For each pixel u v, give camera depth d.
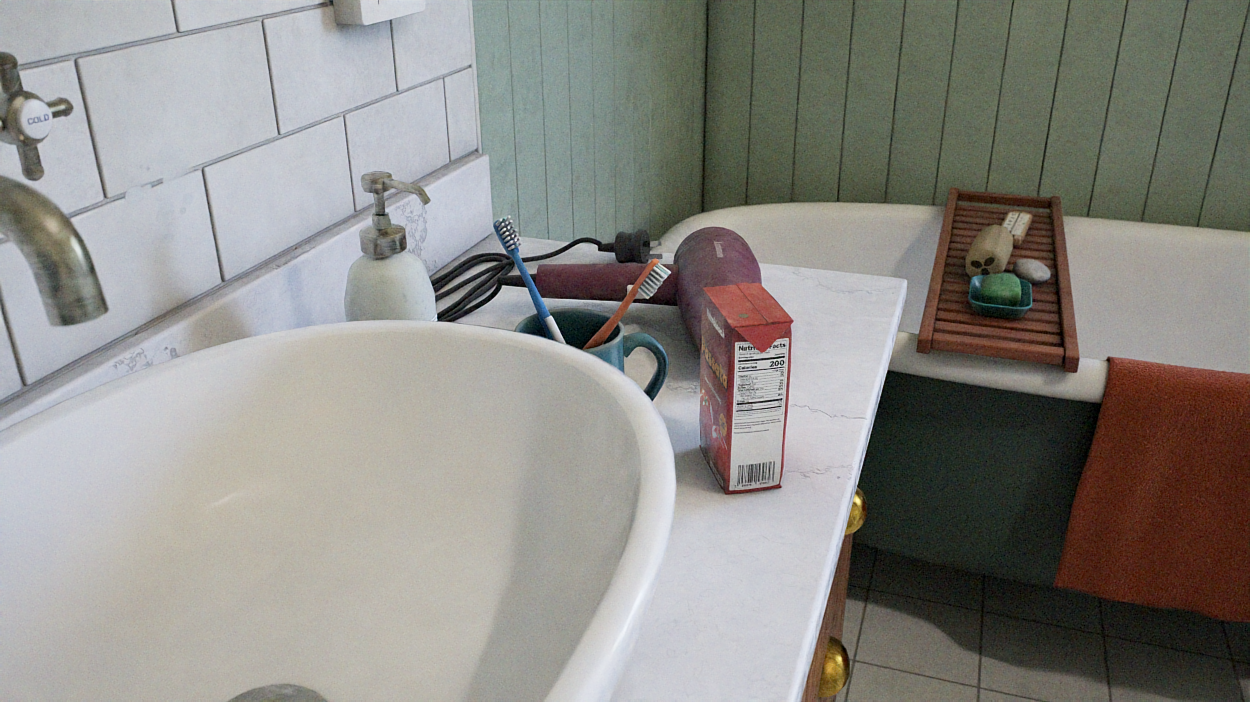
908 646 1.782
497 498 0.671
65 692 0.539
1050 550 1.599
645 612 0.452
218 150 0.836
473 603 0.606
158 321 0.800
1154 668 1.731
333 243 0.969
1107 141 2.034
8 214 0.423
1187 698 1.669
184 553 0.631
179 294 0.815
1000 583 1.937
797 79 2.177
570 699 0.386
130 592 0.600
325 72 0.956
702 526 0.720
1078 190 2.087
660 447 0.552
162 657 0.569
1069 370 1.381
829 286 1.126
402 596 0.617
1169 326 1.973
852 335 1.010
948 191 2.170
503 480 0.676
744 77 2.211
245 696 0.544
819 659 1.056
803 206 2.068
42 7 0.665
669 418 0.860
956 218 1.948
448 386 0.696
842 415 0.864
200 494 0.653
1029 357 1.400
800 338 1.004
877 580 1.946
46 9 0.668
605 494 0.607
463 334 0.690
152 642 0.577
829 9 2.101
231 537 0.649
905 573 1.965
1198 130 1.975
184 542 0.635
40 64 0.672
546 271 1.023
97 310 0.443
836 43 2.123
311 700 0.541
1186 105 1.965
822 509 0.739
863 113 2.162
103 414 0.610
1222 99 1.942
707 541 0.704
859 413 0.867
